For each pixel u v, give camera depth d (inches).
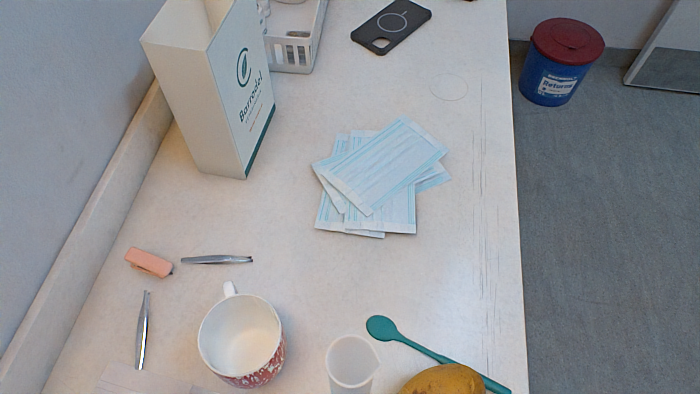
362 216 24.86
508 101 30.27
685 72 77.24
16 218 18.67
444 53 32.84
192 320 22.32
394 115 29.61
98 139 23.18
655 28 78.09
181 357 21.37
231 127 23.20
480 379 18.72
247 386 18.89
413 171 26.41
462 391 17.87
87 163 22.57
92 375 20.95
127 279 23.48
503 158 27.70
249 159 26.66
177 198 26.15
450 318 22.37
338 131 28.87
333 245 24.52
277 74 31.67
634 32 79.23
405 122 28.25
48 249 20.68
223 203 25.96
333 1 36.16
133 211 25.68
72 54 20.63
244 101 24.27
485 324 22.21
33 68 18.57
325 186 25.91
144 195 26.26
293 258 24.11
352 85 31.09
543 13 78.77
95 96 22.54
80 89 21.43
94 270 23.18
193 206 25.86
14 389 18.91
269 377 19.14
